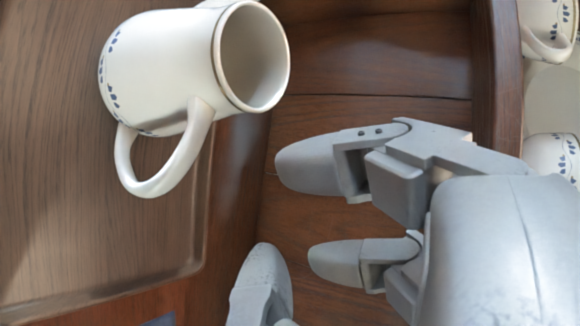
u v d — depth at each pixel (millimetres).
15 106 164
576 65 229
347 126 417
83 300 213
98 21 214
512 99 145
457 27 333
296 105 468
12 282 165
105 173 247
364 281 124
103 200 247
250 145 454
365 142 92
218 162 397
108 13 221
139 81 170
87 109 223
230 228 434
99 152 239
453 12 336
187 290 364
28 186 180
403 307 100
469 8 318
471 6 291
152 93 172
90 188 234
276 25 183
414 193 71
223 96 157
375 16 402
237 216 446
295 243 448
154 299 315
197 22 151
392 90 383
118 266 264
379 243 123
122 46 171
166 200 317
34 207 186
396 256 112
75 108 212
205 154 347
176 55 154
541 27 156
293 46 482
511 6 144
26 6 154
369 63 404
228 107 168
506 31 147
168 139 311
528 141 173
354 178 104
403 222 79
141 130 211
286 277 96
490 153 59
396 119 102
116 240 261
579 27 236
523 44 182
